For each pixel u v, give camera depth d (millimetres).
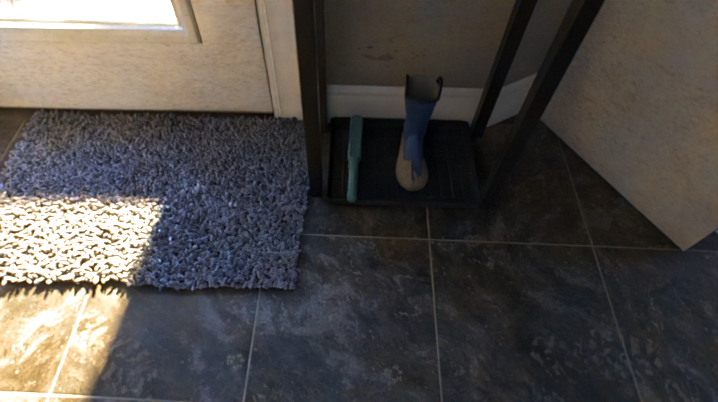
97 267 1050
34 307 1015
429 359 943
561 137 1288
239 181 1191
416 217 1144
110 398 904
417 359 944
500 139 1292
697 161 969
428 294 1026
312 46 778
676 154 1004
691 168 987
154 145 1271
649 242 1098
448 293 1027
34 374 932
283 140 1268
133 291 1035
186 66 1193
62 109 1370
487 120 1235
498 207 1159
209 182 1183
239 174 1215
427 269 1062
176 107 1326
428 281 1044
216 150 1270
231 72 1205
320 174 1094
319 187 1141
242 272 1041
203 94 1277
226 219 1125
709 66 877
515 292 1027
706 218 1001
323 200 1176
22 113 1363
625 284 1035
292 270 1038
